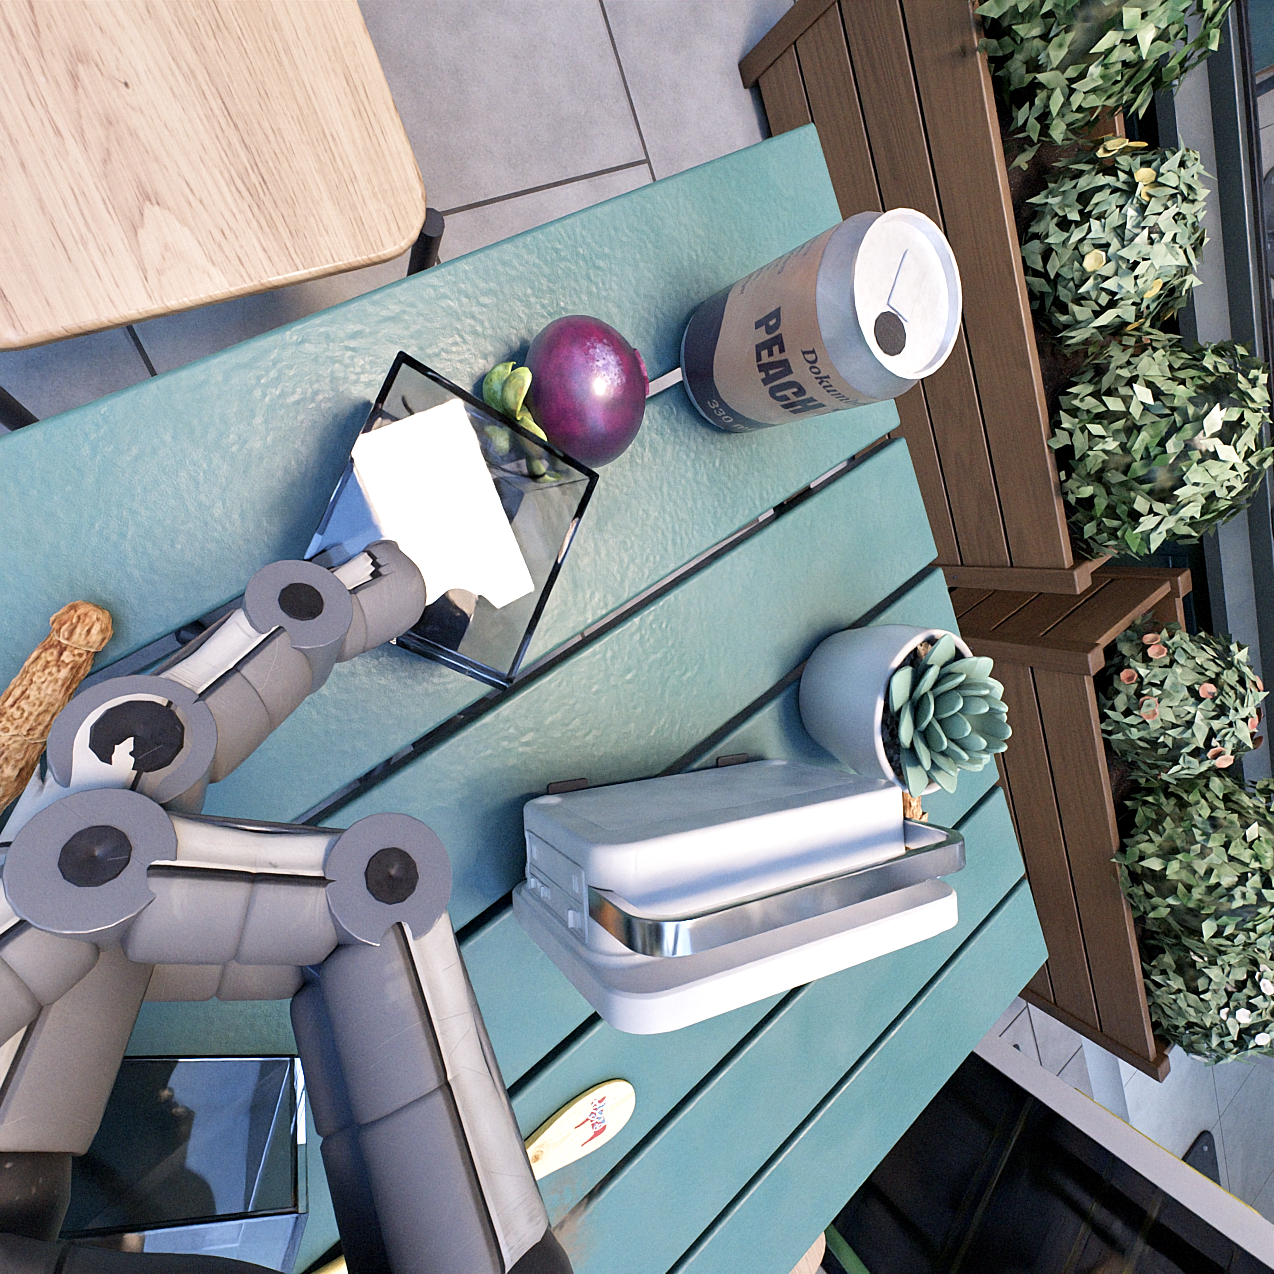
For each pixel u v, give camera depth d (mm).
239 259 470
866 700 335
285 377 259
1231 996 1221
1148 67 804
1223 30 927
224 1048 271
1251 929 1126
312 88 480
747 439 359
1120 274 873
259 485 259
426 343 281
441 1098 80
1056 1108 967
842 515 394
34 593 231
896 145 985
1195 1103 2336
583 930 244
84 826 77
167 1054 262
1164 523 932
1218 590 1167
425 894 93
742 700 373
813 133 359
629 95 1065
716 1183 399
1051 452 995
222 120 458
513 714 314
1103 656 1083
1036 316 1020
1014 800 1331
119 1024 81
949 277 257
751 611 370
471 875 312
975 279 972
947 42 875
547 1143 338
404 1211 76
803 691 383
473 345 290
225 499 254
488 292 291
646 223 321
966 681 332
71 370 786
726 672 367
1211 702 1031
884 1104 462
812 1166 435
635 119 1073
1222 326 1049
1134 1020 1310
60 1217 72
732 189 340
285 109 474
